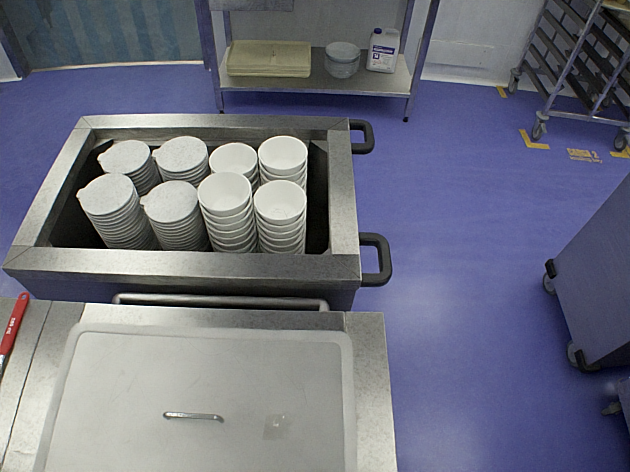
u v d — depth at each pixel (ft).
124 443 1.894
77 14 11.286
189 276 2.520
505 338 5.479
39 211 2.765
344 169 3.155
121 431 1.928
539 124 7.919
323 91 7.680
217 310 2.385
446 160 7.651
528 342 5.449
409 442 4.612
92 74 9.049
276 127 3.430
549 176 7.587
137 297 2.581
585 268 4.727
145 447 1.893
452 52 8.791
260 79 7.756
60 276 2.534
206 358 2.204
